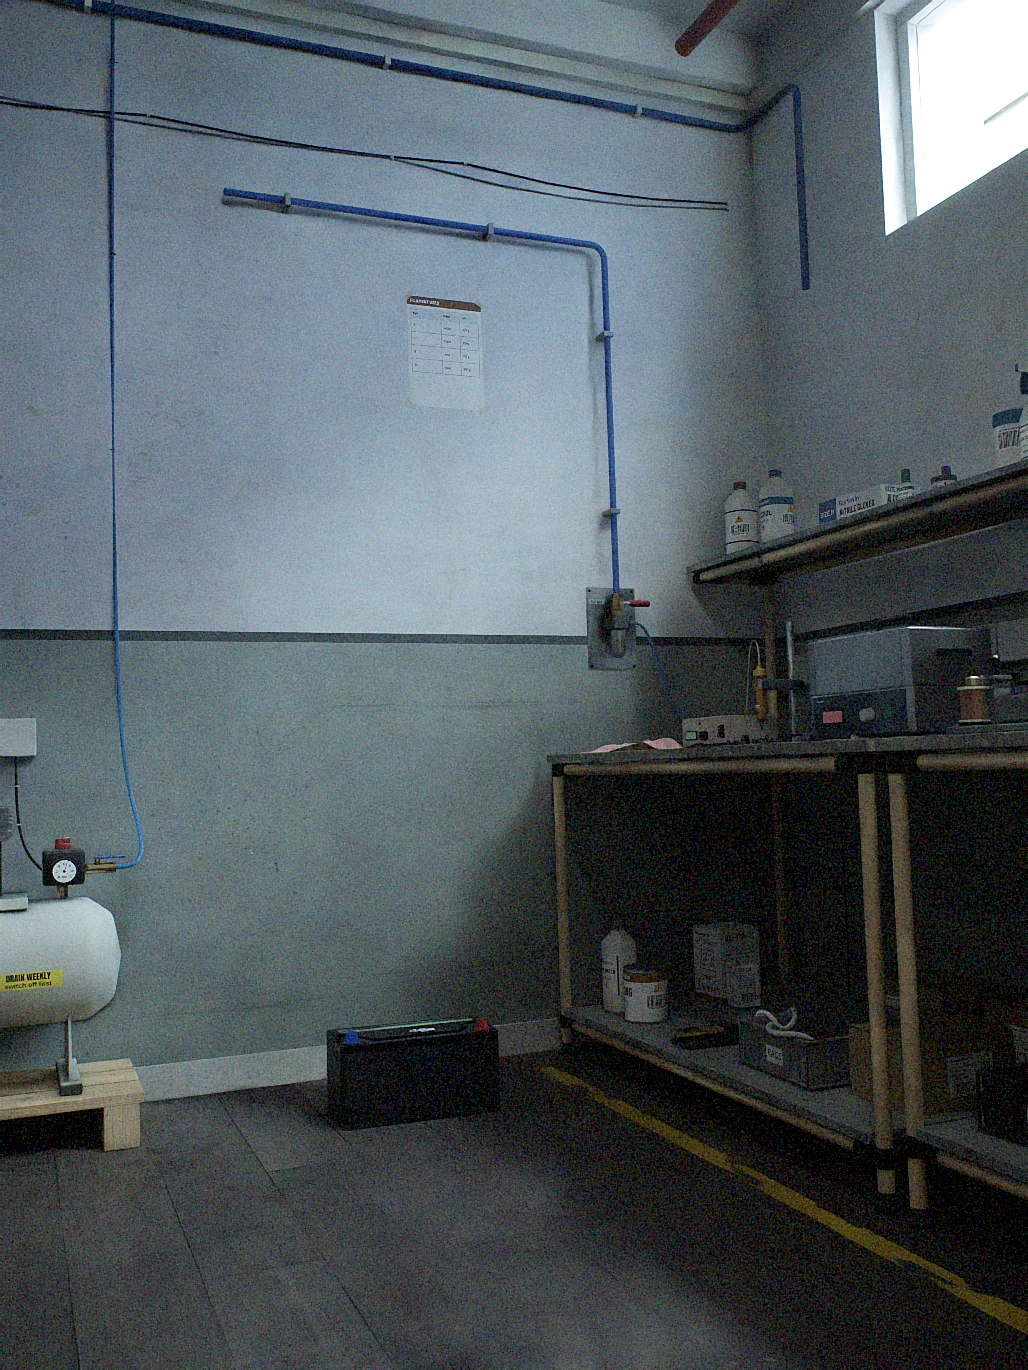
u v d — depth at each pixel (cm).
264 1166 238.4
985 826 286.3
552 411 342.7
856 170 328.8
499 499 334.7
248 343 311.6
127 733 293.8
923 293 305.0
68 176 297.8
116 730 292.9
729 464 363.5
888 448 317.3
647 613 349.5
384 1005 312.7
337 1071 264.9
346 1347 162.4
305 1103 282.8
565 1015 320.7
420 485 326.4
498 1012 324.1
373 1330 167.1
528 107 346.6
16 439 289.1
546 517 339.7
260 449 310.8
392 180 329.5
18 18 296.0
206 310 308.2
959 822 294.2
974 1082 221.0
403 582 322.7
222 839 300.4
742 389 367.1
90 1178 234.5
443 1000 318.6
